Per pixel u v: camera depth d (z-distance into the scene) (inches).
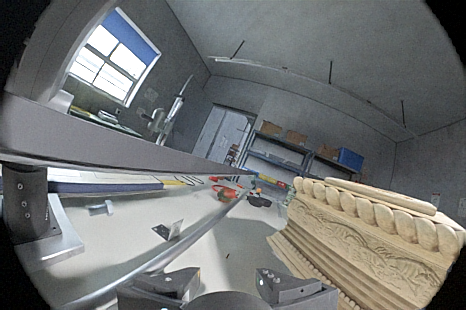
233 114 249.06
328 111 105.50
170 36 69.32
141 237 7.20
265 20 53.50
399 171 71.40
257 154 97.37
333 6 27.80
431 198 28.47
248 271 8.34
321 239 7.25
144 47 59.11
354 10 23.34
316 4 31.38
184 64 97.40
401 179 66.35
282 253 9.43
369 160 90.02
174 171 5.08
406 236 2.30
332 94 89.49
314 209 8.86
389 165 82.82
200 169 7.39
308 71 80.65
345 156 82.64
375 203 4.75
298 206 10.45
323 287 2.17
